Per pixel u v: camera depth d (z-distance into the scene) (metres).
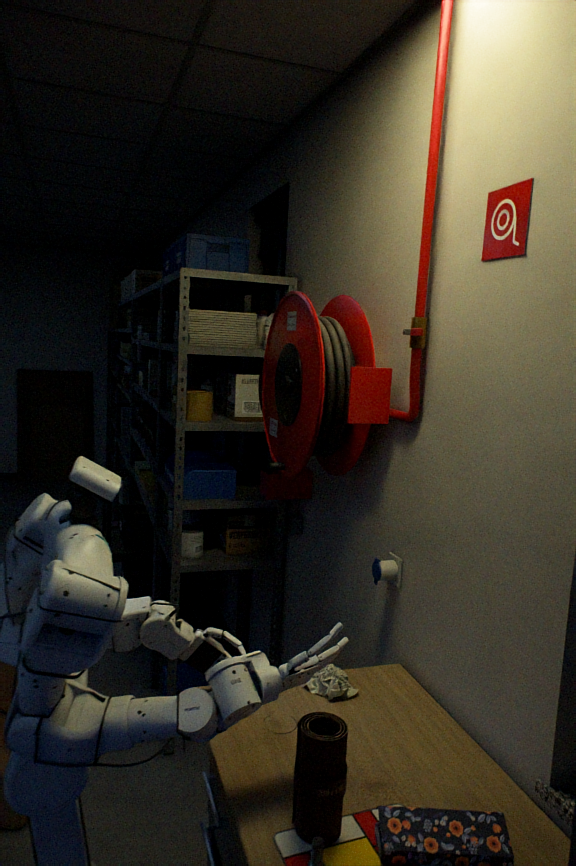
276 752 1.433
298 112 2.654
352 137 2.215
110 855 2.285
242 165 3.499
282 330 2.183
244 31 1.991
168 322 3.223
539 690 1.320
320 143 2.500
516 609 1.386
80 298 7.631
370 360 1.905
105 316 7.746
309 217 2.610
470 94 1.563
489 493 1.475
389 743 1.488
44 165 3.766
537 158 1.336
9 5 1.928
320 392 1.836
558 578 1.268
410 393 1.742
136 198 4.527
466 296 1.567
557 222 1.279
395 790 1.335
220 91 2.475
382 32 1.951
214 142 3.116
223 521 2.927
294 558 2.757
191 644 1.570
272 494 2.514
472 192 1.549
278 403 2.199
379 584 1.997
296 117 2.703
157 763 2.769
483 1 1.521
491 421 1.470
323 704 1.630
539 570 1.319
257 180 3.349
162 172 3.751
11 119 2.975
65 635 1.137
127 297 5.309
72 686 1.264
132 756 2.806
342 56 2.122
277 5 1.829
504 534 1.424
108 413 7.927
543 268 1.314
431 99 1.731
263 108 2.629
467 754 1.467
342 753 1.168
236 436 3.747
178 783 2.655
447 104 1.658
